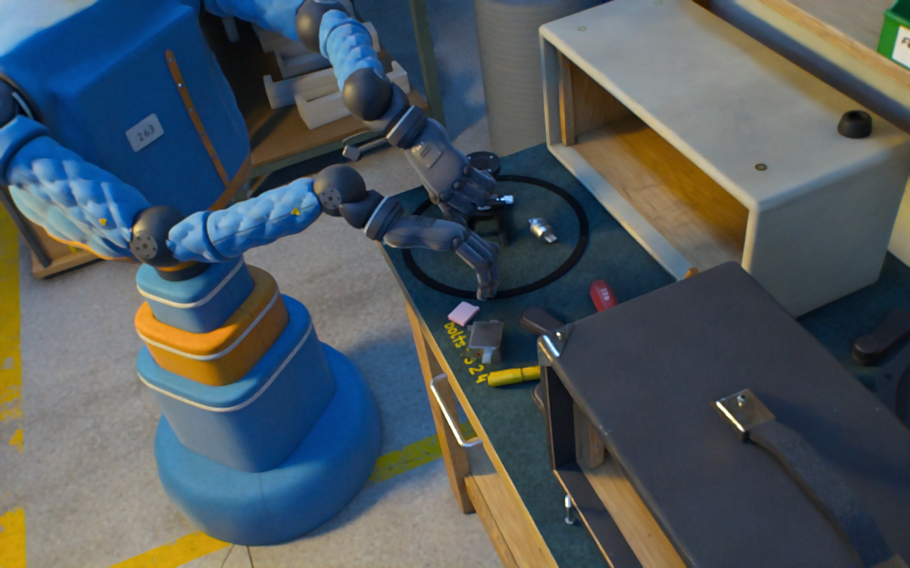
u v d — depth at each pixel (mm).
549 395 927
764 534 687
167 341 1797
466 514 2055
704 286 892
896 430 739
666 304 881
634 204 1384
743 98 1154
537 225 1365
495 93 2898
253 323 1830
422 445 2217
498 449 1099
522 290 1298
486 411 1146
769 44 1342
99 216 1221
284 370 1912
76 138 1364
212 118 1581
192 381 1864
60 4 1337
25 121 1242
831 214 1060
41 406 2501
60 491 2268
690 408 785
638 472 744
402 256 1396
